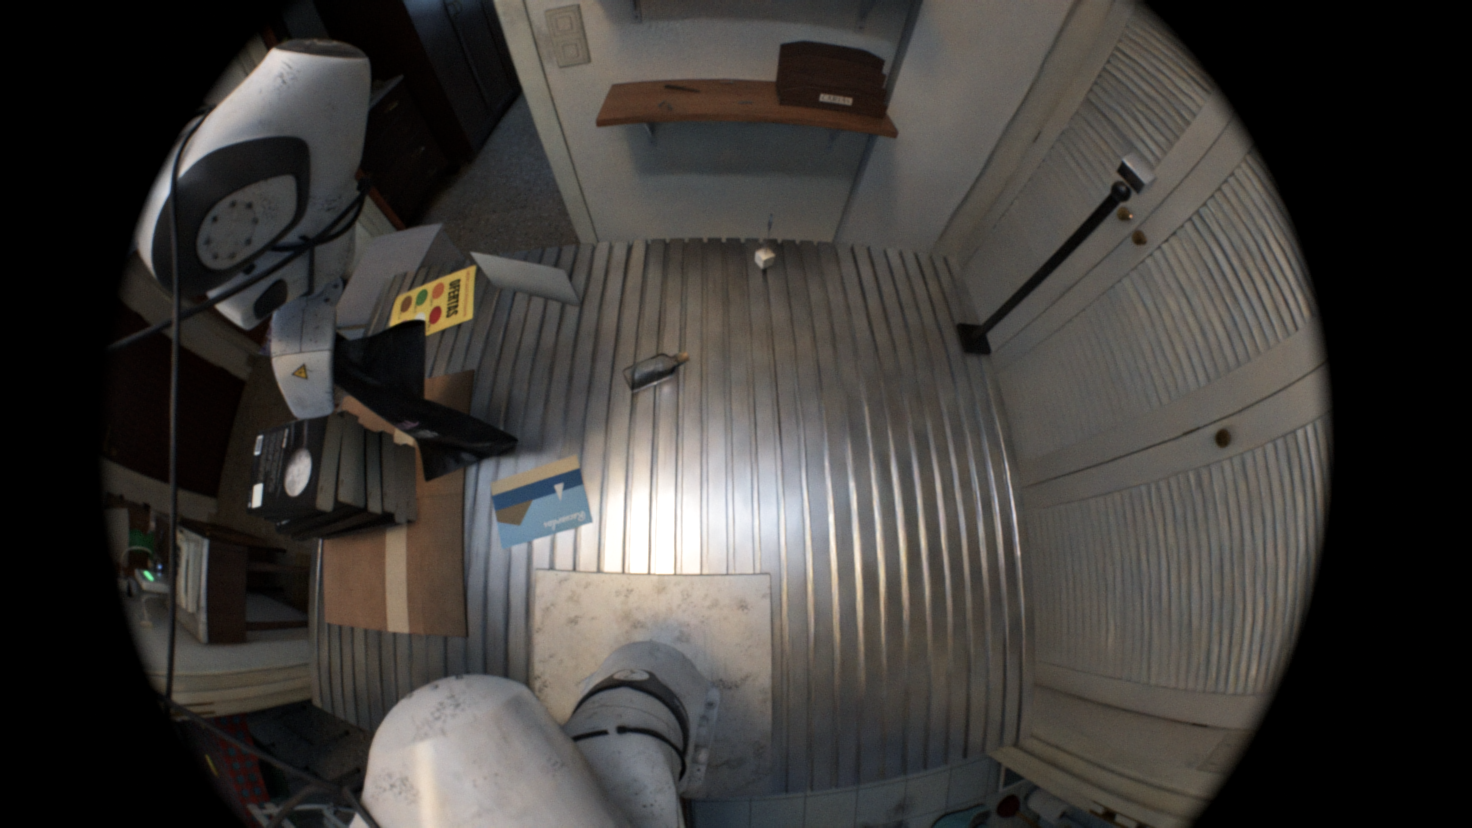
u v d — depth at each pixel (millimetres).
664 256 660
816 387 577
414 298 636
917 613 473
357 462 404
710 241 666
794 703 439
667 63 641
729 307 619
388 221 1062
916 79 588
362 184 184
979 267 1075
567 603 465
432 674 434
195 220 57
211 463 1229
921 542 516
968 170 802
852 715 431
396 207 1528
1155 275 452
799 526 512
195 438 1100
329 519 385
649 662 394
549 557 496
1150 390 509
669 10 514
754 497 536
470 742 112
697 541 506
